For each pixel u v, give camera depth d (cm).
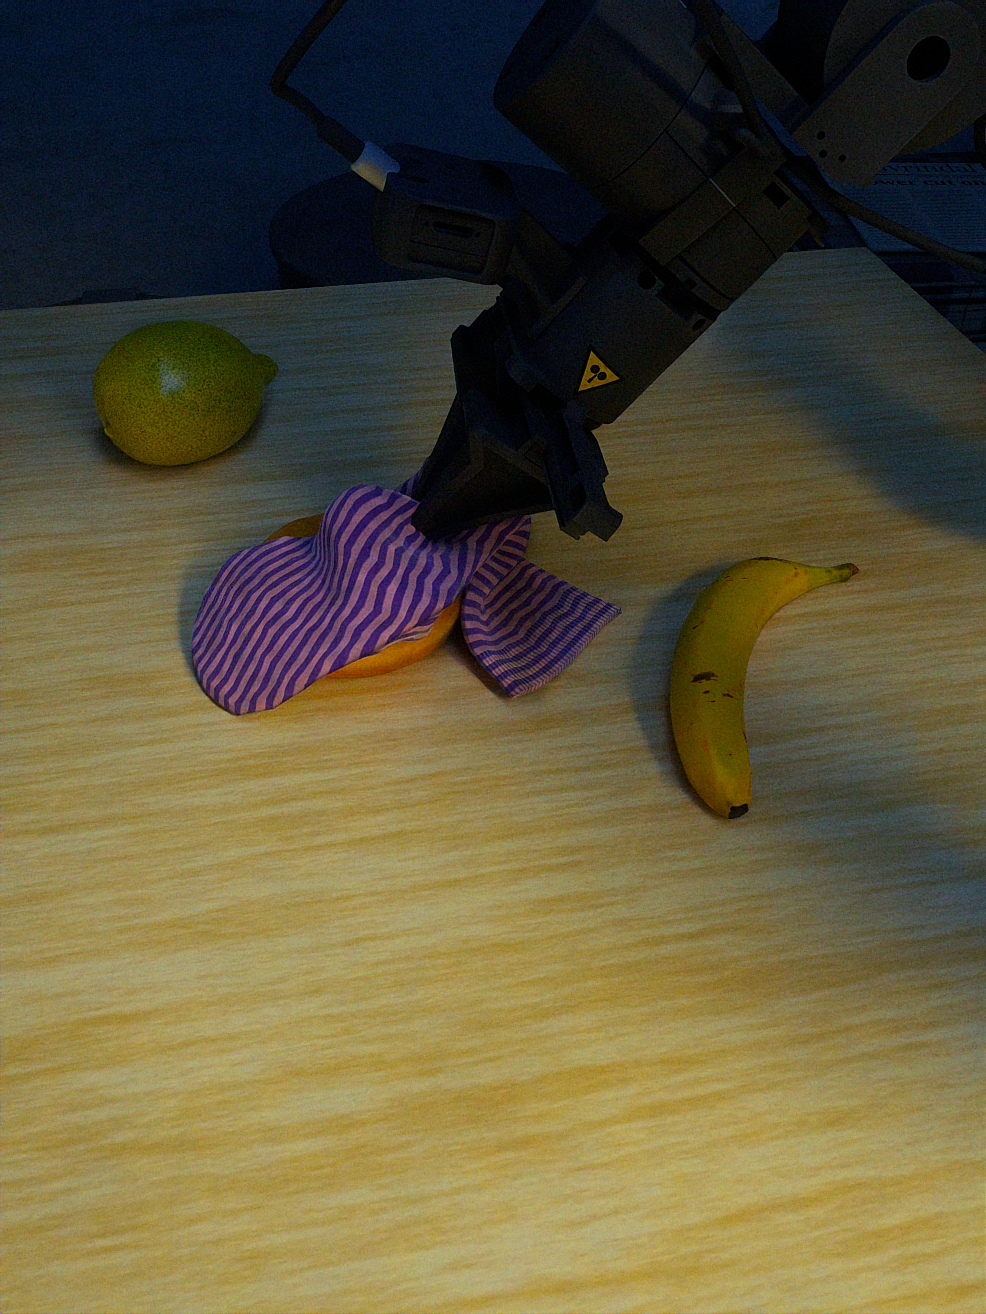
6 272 142.2
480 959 39.1
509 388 44.3
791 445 64.4
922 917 40.6
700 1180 33.6
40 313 76.2
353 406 67.3
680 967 39.0
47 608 53.1
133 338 58.5
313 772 45.5
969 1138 34.6
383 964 39.0
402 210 37.0
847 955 39.4
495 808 44.2
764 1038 37.0
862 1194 33.3
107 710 48.1
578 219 116.9
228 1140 34.3
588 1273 31.6
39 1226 32.4
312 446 63.9
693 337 41.8
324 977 38.6
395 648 47.7
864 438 65.1
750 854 42.6
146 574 55.1
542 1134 34.6
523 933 39.9
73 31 126.1
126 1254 31.9
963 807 44.5
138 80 130.5
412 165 38.5
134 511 59.0
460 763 46.0
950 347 73.6
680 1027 37.3
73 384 69.0
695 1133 34.6
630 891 41.3
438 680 49.6
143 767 45.7
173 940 39.6
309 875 41.7
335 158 140.1
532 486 46.8
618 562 56.1
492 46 134.8
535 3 132.5
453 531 48.3
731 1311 30.9
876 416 67.0
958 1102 35.4
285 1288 31.3
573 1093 35.6
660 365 42.2
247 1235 32.3
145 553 56.3
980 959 39.3
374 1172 33.7
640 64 34.7
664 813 44.1
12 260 141.4
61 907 40.6
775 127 147.3
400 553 46.4
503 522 49.6
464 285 80.1
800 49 37.0
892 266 118.4
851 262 83.6
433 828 43.4
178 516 58.7
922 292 117.3
